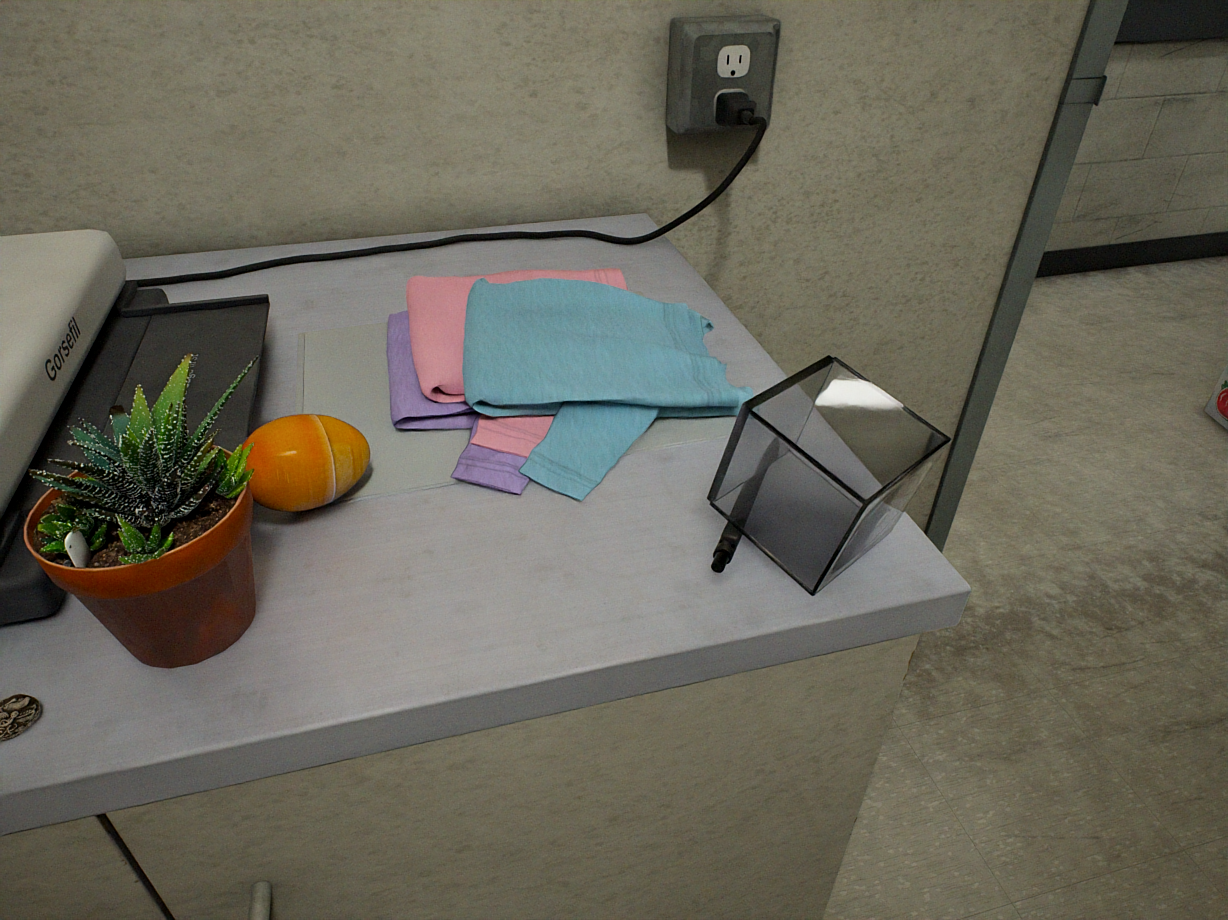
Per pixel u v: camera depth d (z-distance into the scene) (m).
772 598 0.421
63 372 0.495
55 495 0.366
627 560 0.444
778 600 0.420
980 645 1.549
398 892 0.454
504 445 0.518
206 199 0.775
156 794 0.355
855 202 0.961
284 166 0.776
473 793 0.418
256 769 0.363
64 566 0.324
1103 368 2.415
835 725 0.473
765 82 0.801
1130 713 1.426
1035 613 1.617
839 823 0.548
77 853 0.365
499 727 0.393
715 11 0.798
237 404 0.515
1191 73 2.629
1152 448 2.082
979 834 1.246
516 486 0.491
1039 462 2.030
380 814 0.408
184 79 0.715
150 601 0.344
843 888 1.178
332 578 0.431
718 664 0.408
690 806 0.483
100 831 0.361
